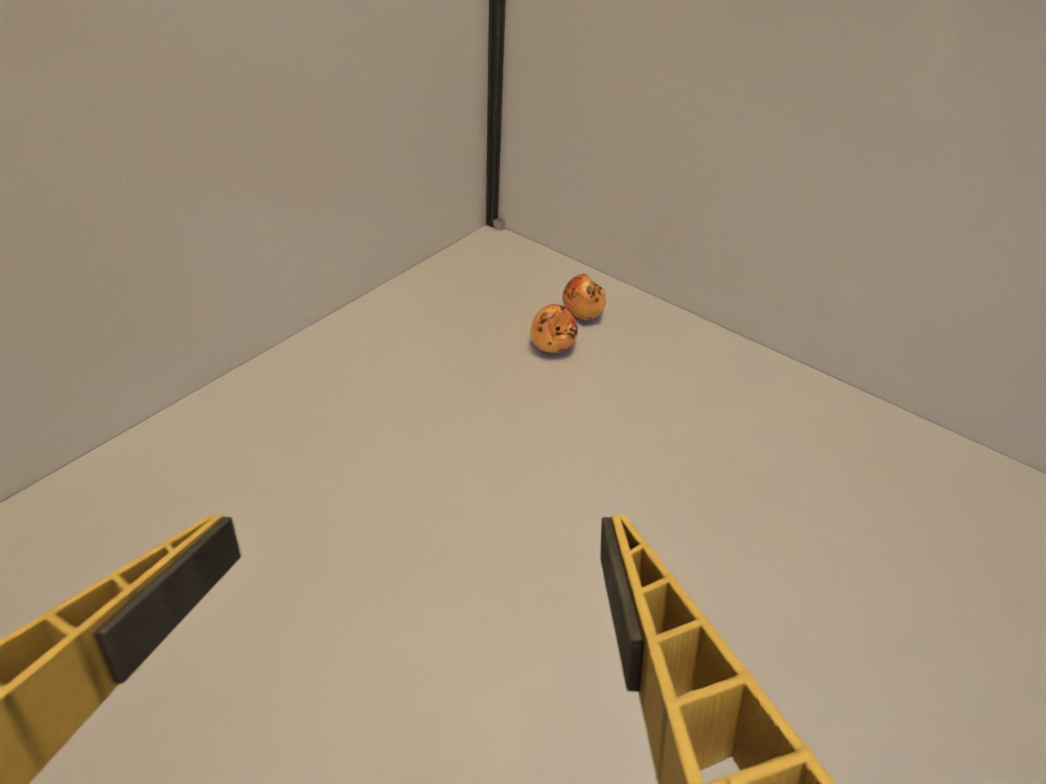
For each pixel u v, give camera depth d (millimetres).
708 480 633
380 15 625
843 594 542
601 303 800
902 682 486
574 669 474
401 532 557
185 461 601
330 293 787
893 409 744
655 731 62
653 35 660
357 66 634
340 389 697
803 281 727
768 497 622
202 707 434
